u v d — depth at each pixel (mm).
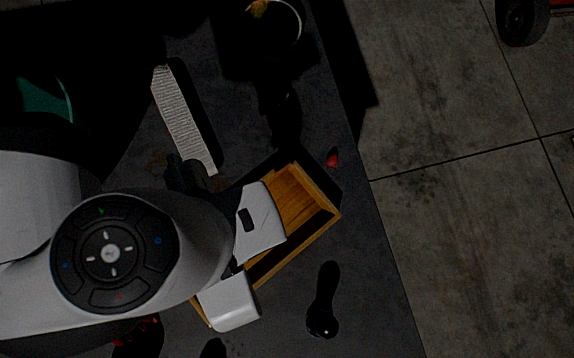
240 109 861
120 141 821
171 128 794
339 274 796
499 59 1964
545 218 1788
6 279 265
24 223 278
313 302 779
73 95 830
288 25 891
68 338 275
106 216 239
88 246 235
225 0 1909
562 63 1991
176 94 809
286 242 791
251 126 854
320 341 763
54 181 293
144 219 242
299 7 934
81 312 235
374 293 793
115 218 239
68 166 304
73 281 232
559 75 1973
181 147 789
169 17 1858
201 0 1898
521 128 1884
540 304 1694
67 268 233
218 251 313
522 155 1852
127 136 825
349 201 833
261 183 393
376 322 780
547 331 1669
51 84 678
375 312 785
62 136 305
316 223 805
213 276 344
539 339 1659
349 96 1846
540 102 1927
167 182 447
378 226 826
